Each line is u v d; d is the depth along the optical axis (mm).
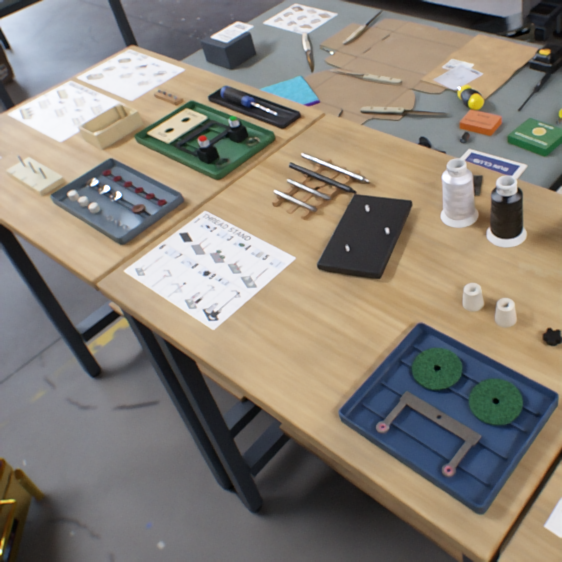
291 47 2145
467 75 1863
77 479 1990
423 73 1912
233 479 1728
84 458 2040
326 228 1289
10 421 2178
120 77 1870
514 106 1733
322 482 1882
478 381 980
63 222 1410
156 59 1925
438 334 1045
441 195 1318
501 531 830
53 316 2056
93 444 2072
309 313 1133
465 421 943
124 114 1689
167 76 1839
